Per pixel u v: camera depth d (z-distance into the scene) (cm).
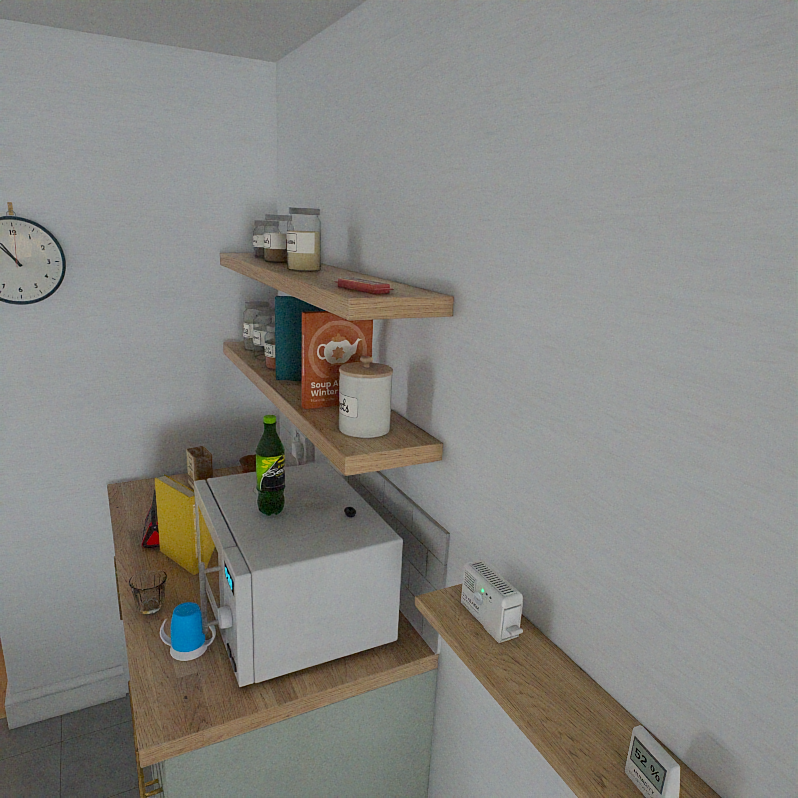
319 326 136.9
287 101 191.2
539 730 81.6
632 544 82.2
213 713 115.5
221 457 227.3
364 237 149.5
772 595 65.4
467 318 112.6
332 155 162.8
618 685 87.0
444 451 124.6
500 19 96.4
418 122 121.7
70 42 172.1
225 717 114.7
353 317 107.1
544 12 87.6
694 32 67.4
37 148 175.5
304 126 179.7
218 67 190.7
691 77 68.2
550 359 93.4
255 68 195.6
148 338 203.8
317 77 167.1
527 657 95.2
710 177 67.3
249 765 118.9
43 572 209.6
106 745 213.5
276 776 122.8
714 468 70.2
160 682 122.4
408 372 135.5
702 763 75.4
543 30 88.2
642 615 81.8
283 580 117.5
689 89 68.5
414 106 122.5
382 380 122.2
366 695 127.9
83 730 219.1
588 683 90.4
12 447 194.3
